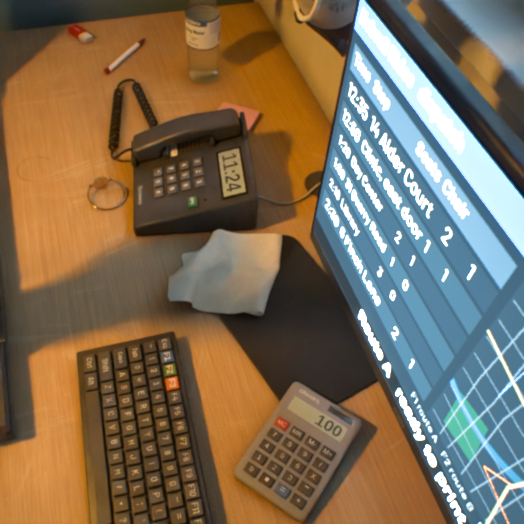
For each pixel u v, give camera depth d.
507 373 0.382
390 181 0.481
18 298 0.813
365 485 0.672
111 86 1.108
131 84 1.113
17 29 1.241
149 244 0.878
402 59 0.424
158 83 1.117
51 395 0.727
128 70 1.140
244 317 0.800
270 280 0.818
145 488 0.646
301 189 0.957
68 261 0.854
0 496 0.653
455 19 0.635
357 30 0.481
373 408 0.729
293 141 1.028
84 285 0.829
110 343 0.774
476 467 0.446
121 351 0.743
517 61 0.584
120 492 0.640
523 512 0.398
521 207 0.335
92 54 1.169
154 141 0.912
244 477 0.659
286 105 1.088
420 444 0.532
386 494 0.666
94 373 0.727
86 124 1.039
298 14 0.594
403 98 0.434
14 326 0.786
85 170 0.969
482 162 0.361
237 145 0.911
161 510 0.627
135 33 1.218
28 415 0.711
